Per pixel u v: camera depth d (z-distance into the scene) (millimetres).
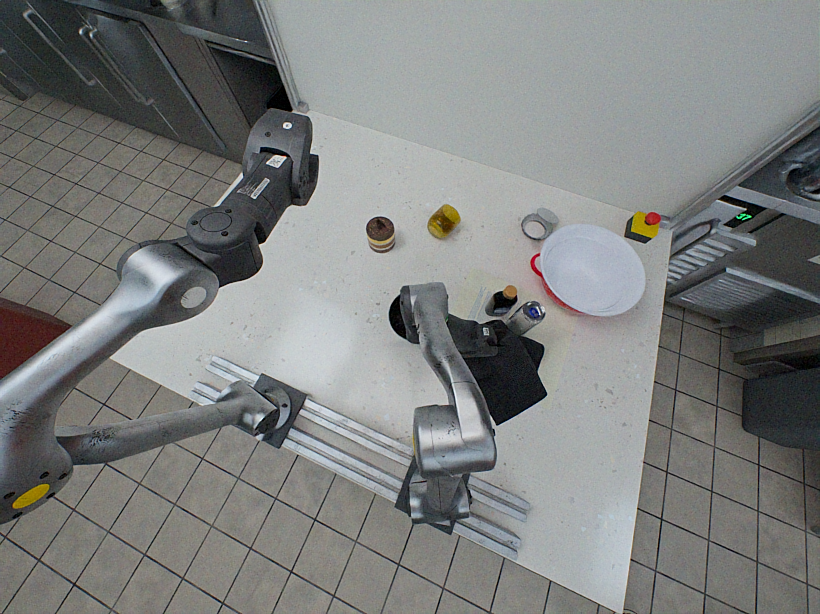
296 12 857
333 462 681
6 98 2328
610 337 831
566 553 654
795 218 931
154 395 1521
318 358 807
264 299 869
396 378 789
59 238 1858
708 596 1236
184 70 1446
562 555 652
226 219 333
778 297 1232
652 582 1252
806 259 1068
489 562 1277
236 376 756
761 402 1424
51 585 1239
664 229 962
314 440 697
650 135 773
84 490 1366
